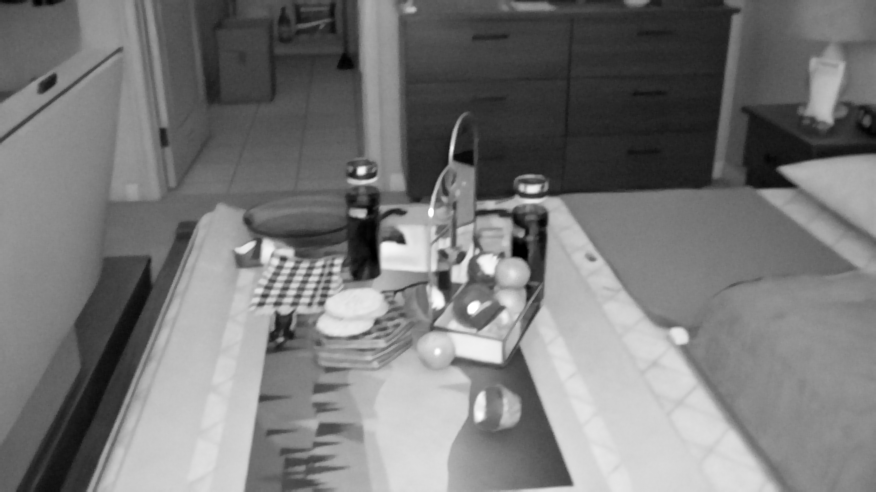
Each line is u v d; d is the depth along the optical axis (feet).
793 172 7.334
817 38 8.548
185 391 4.675
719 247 6.412
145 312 6.125
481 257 5.357
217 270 6.125
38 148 3.308
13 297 3.343
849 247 6.438
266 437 4.265
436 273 5.727
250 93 17.959
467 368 4.856
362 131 15.932
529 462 4.070
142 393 4.672
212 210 12.156
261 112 17.284
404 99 11.145
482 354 4.875
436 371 4.828
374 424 4.362
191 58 14.344
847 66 8.910
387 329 4.942
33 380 3.901
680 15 10.747
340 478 3.970
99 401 5.377
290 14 22.582
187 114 13.985
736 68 12.691
